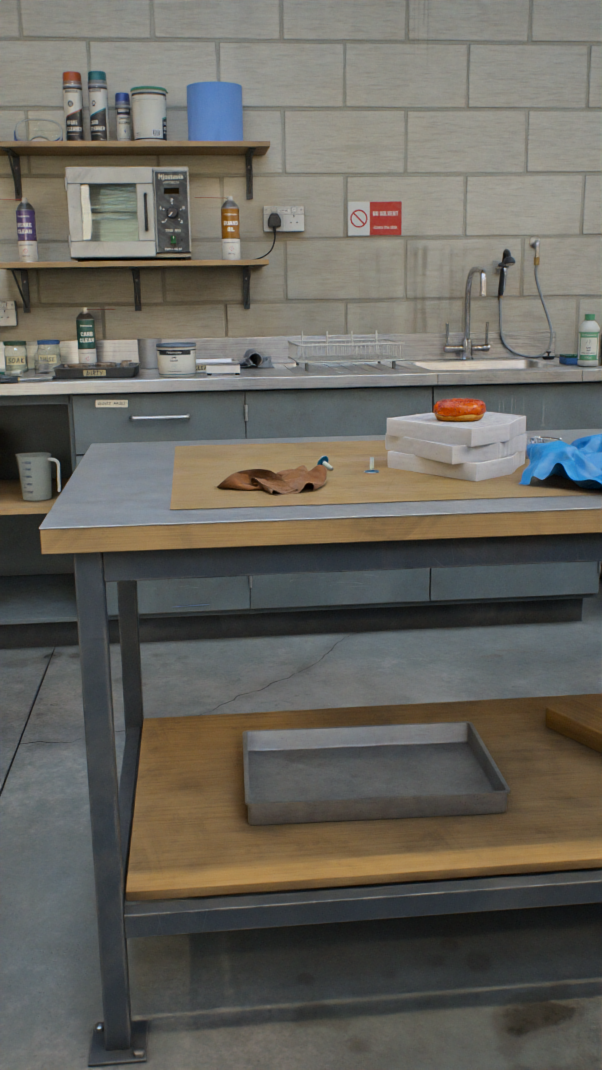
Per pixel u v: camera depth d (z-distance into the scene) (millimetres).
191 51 3633
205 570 1481
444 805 1829
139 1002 1754
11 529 3923
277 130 3721
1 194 3672
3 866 2175
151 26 3604
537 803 1878
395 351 3494
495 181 3841
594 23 3752
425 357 3936
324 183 3779
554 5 3724
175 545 1443
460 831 1785
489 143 3808
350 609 3599
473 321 3948
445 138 3788
